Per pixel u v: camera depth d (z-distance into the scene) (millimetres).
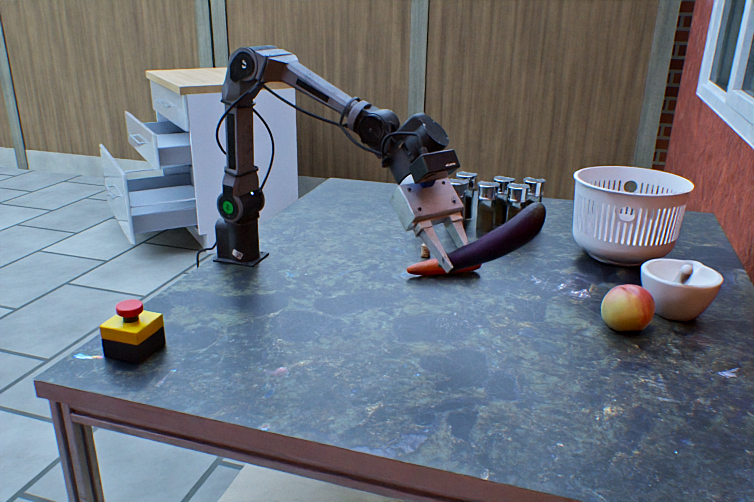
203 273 1313
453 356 1015
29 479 1854
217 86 3214
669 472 769
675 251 1446
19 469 1892
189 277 1294
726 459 791
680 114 3192
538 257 1407
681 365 995
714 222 1637
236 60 1183
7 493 1801
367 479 835
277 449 842
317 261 1377
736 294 1236
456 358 1010
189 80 3359
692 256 1418
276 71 1164
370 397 909
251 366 984
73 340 2603
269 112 3384
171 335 1072
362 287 1255
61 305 2897
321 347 1039
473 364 993
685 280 1069
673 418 868
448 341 1059
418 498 810
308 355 1015
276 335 1074
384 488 822
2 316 2794
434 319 1132
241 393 917
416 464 781
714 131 2325
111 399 909
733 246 1850
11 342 2585
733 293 1240
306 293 1228
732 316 1150
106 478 1860
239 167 1287
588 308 1176
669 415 875
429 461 784
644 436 832
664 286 1096
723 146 2148
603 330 1098
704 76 2743
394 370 976
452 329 1098
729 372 977
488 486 757
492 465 779
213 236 3466
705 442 822
